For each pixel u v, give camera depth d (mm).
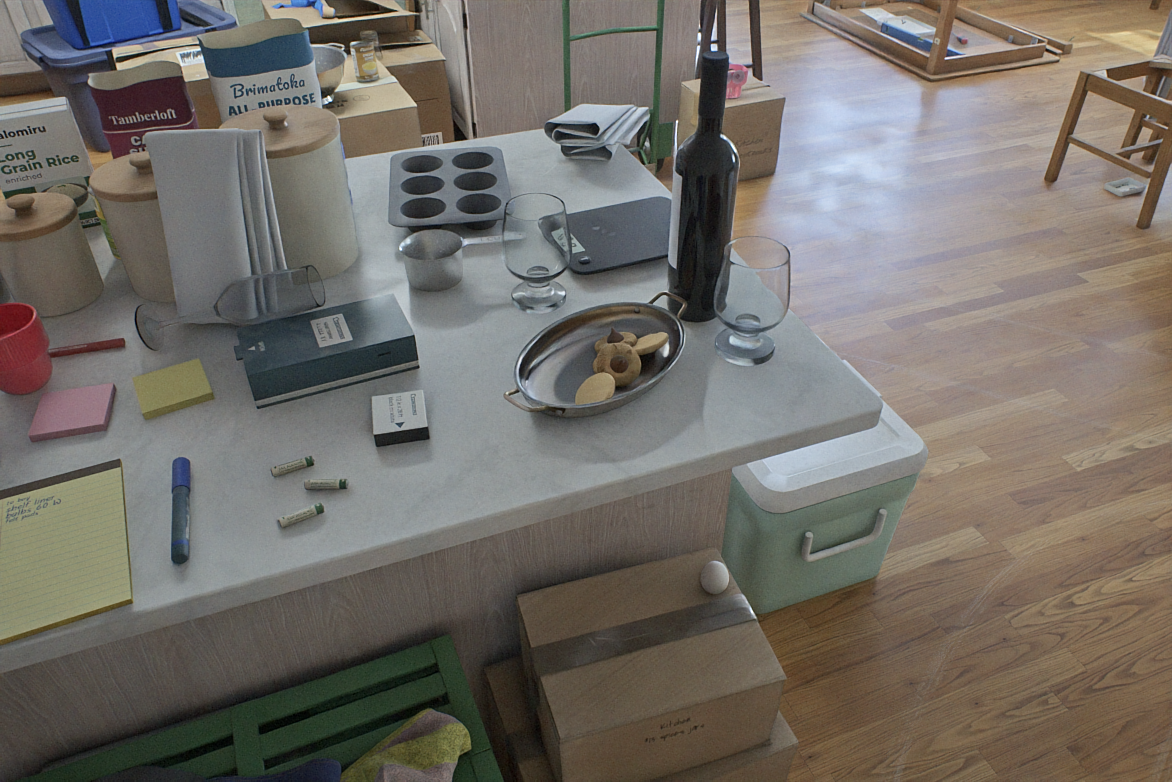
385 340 1031
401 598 1297
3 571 819
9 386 1009
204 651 1217
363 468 934
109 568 821
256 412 1007
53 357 1091
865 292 2891
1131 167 3192
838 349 2645
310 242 1184
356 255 1263
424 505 892
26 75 4295
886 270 2998
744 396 1025
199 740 1197
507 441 967
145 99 1251
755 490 1666
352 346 1022
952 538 2061
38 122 1244
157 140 1048
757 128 3421
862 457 1713
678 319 1092
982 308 2814
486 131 3467
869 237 3176
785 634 1856
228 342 1115
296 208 1149
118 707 1220
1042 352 2628
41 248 1102
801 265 3026
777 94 3411
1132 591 1938
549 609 1309
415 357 1059
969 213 3315
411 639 1359
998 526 2089
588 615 1299
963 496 2166
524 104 3458
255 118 1173
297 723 1216
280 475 927
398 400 991
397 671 1279
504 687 1402
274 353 1012
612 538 1391
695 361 1079
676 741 1233
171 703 1253
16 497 894
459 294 1199
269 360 1002
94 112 3663
